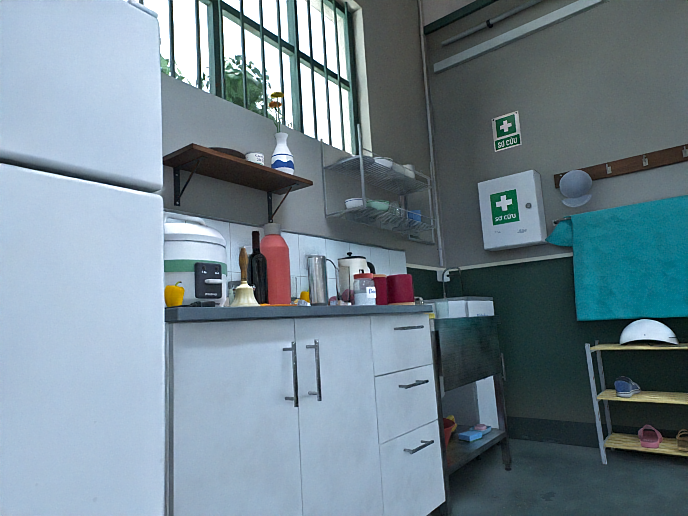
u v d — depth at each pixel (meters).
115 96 0.861
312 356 1.340
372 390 1.553
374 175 2.577
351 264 1.911
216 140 1.860
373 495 1.484
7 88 0.726
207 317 1.049
